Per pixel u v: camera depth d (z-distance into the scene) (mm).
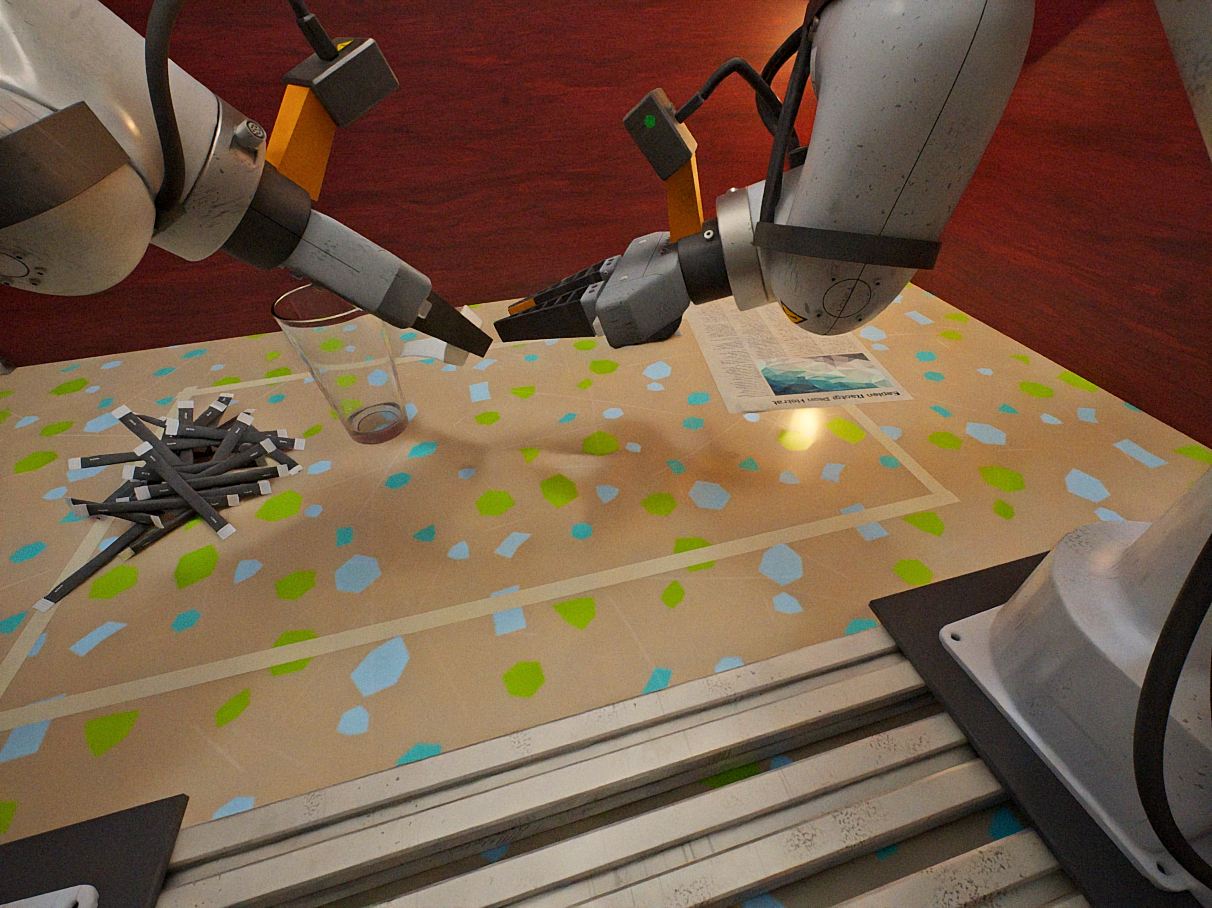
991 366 615
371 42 262
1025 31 199
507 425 553
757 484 474
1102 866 224
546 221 738
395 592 396
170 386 632
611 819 281
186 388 626
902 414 548
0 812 291
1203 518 200
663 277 323
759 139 744
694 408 567
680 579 397
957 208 701
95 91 189
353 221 674
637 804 286
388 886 262
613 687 335
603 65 639
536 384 612
